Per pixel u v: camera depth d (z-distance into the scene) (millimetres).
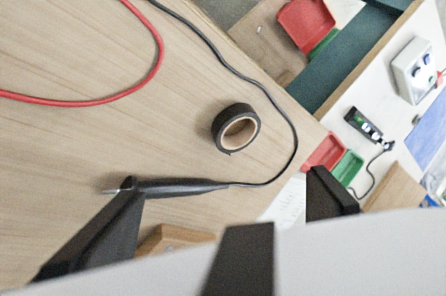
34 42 172
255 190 333
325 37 1110
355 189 617
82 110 198
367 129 503
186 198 275
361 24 662
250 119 291
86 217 224
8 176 186
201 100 253
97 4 185
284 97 316
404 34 544
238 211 326
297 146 351
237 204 322
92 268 62
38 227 206
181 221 280
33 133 186
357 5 1618
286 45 1004
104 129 211
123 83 209
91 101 198
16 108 178
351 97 499
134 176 229
